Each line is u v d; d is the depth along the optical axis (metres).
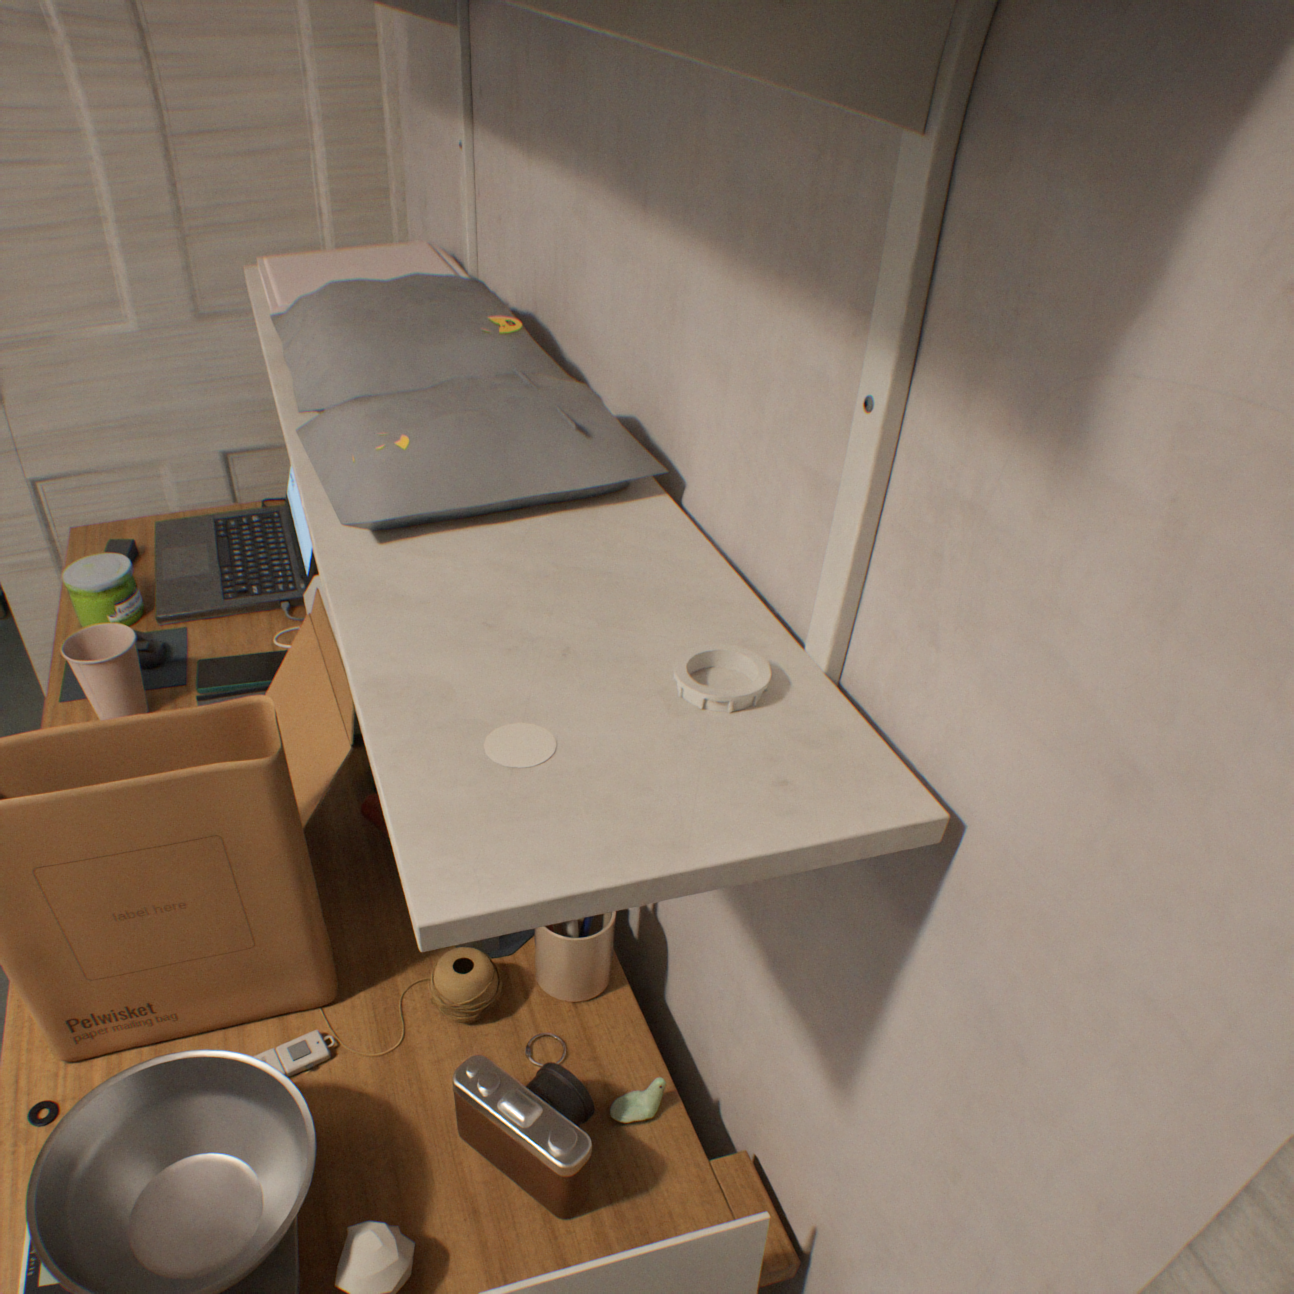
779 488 0.583
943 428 0.430
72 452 1.689
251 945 0.855
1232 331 0.284
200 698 1.284
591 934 0.969
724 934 0.809
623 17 0.324
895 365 0.436
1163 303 0.304
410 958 0.981
